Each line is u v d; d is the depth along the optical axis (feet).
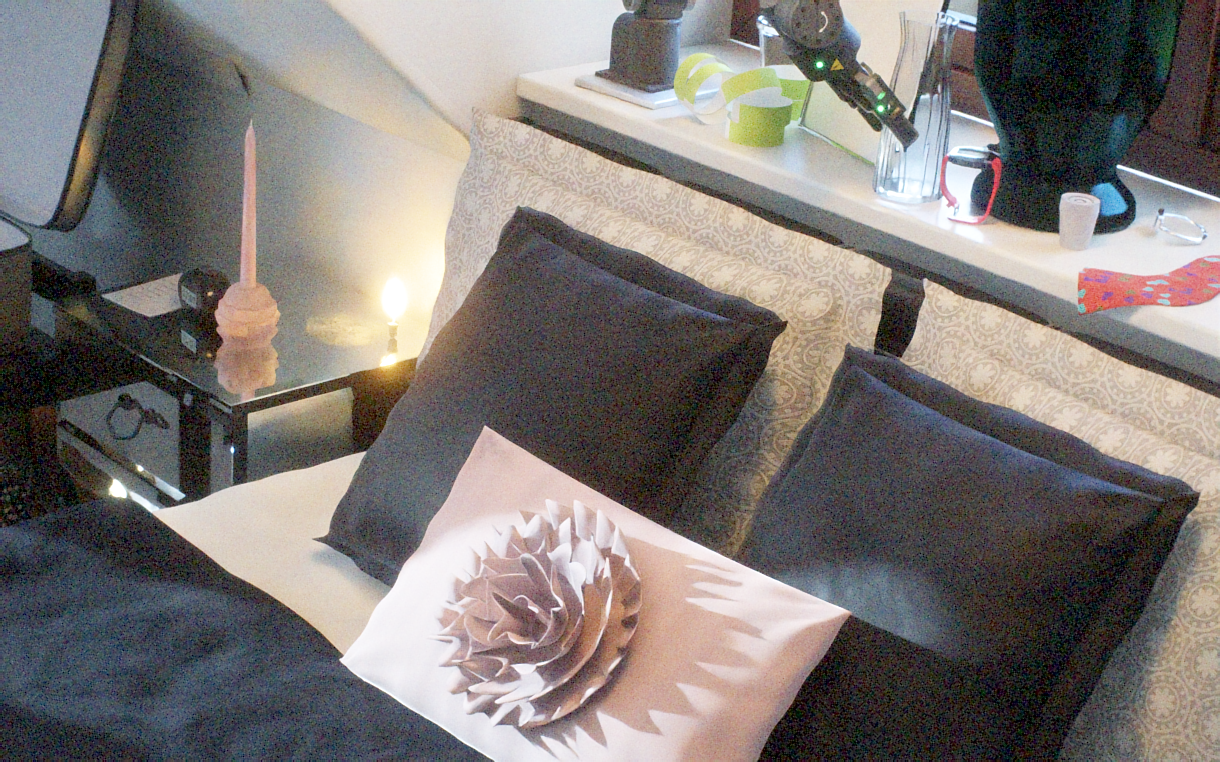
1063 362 7.920
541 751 7.483
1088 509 7.282
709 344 8.370
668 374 8.363
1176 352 8.102
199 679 8.063
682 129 9.535
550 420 8.432
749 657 7.303
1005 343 8.092
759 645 7.321
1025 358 8.032
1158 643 7.304
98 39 11.605
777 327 8.357
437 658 7.854
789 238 8.712
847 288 8.512
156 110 12.466
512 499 8.034
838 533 7.603
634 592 7.501
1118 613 7.219
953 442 7.628
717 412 8.348
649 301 8.587
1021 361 8.042
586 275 8.828
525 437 8.443
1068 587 7.188
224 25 11.034
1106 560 7.215
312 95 11.295
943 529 7.411
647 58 9.898
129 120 12.683
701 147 9.411
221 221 12.230
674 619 7.445
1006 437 7.665
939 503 7.470
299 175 11.640
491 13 9.935
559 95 9.957
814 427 8.116
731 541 8.738
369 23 9.510
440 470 8.600
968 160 8.556
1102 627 7.214
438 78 9.857
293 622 8.461
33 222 11.647
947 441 7.644
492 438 8.342
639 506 8.332
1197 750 7.198
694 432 8.351
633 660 7.432
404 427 8.825
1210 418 7.520
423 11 9.686
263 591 8.644
